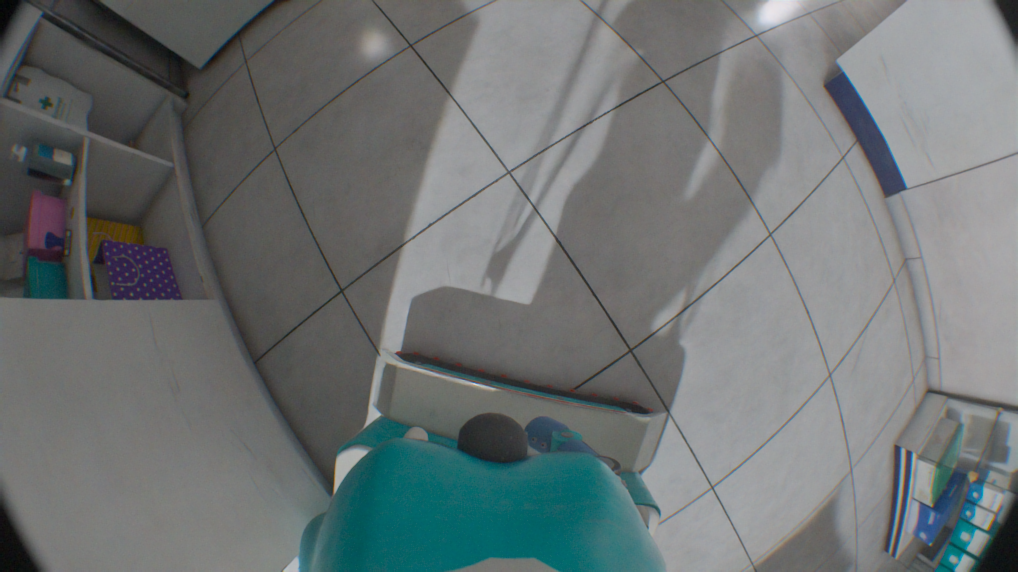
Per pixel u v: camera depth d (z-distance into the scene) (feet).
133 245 1.567
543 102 2.148
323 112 2.247
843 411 1.871
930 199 1.338
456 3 2.239
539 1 2.199
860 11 2.006
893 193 1.798
